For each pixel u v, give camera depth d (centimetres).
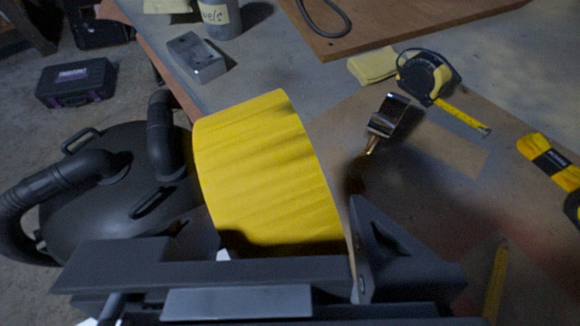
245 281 7.2
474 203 34.3
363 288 11.1
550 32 52.8
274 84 46.2
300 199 11.0
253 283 7.2
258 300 7.1
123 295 7.8
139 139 77.5
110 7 77.8
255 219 10.9
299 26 52.7
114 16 75.4
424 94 41.6
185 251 9.4
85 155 63.0
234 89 45.7
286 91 45.3
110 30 195.8
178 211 69.9
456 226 32.8
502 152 38.3
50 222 67.3
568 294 28.7
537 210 33.7
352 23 52.0
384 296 9.8
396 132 40.4
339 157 38.2
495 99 43.7
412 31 50.6
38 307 109.9
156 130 68.6
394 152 38.5
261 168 11.1
